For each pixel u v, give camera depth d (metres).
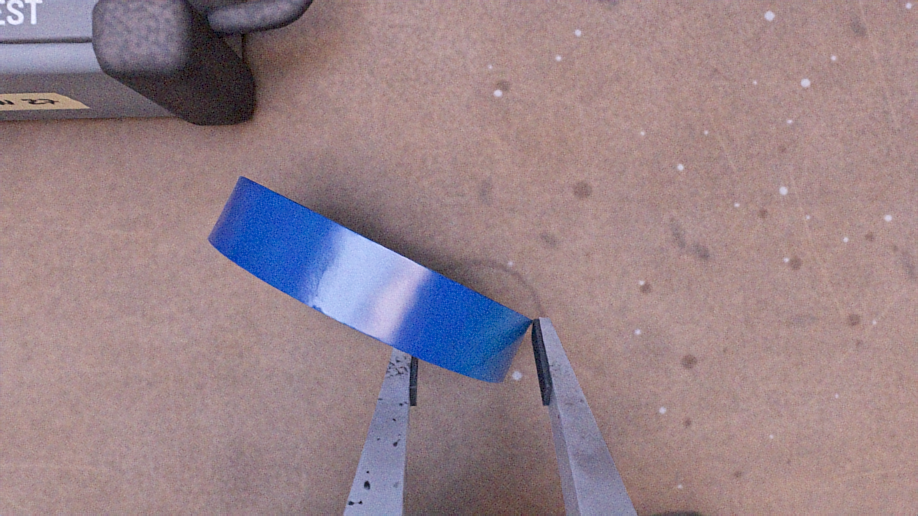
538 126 0.288
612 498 0.152
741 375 0.290
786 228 0.294
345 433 0.278
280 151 0.281
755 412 0.290
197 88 0.220
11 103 0.237
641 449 0.286
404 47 0.286
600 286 0.288
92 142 0.276
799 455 0.291
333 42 0.284
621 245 0.289
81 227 0.274
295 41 0.283
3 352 0.270
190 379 0.275
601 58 0.291
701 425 0.289
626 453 0.286
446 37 0.287
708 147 0.293
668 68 0.293
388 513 0.146
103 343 0.273
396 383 0.183
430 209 0.284
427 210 0.284
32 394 0.271
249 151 0.280
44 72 0.206
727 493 0.288
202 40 0.211
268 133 0.281
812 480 0.291
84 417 0.272
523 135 0.288
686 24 0.294
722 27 0.295
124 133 0.277
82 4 0.197
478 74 0.287
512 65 0.289
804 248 0.294
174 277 0.276
